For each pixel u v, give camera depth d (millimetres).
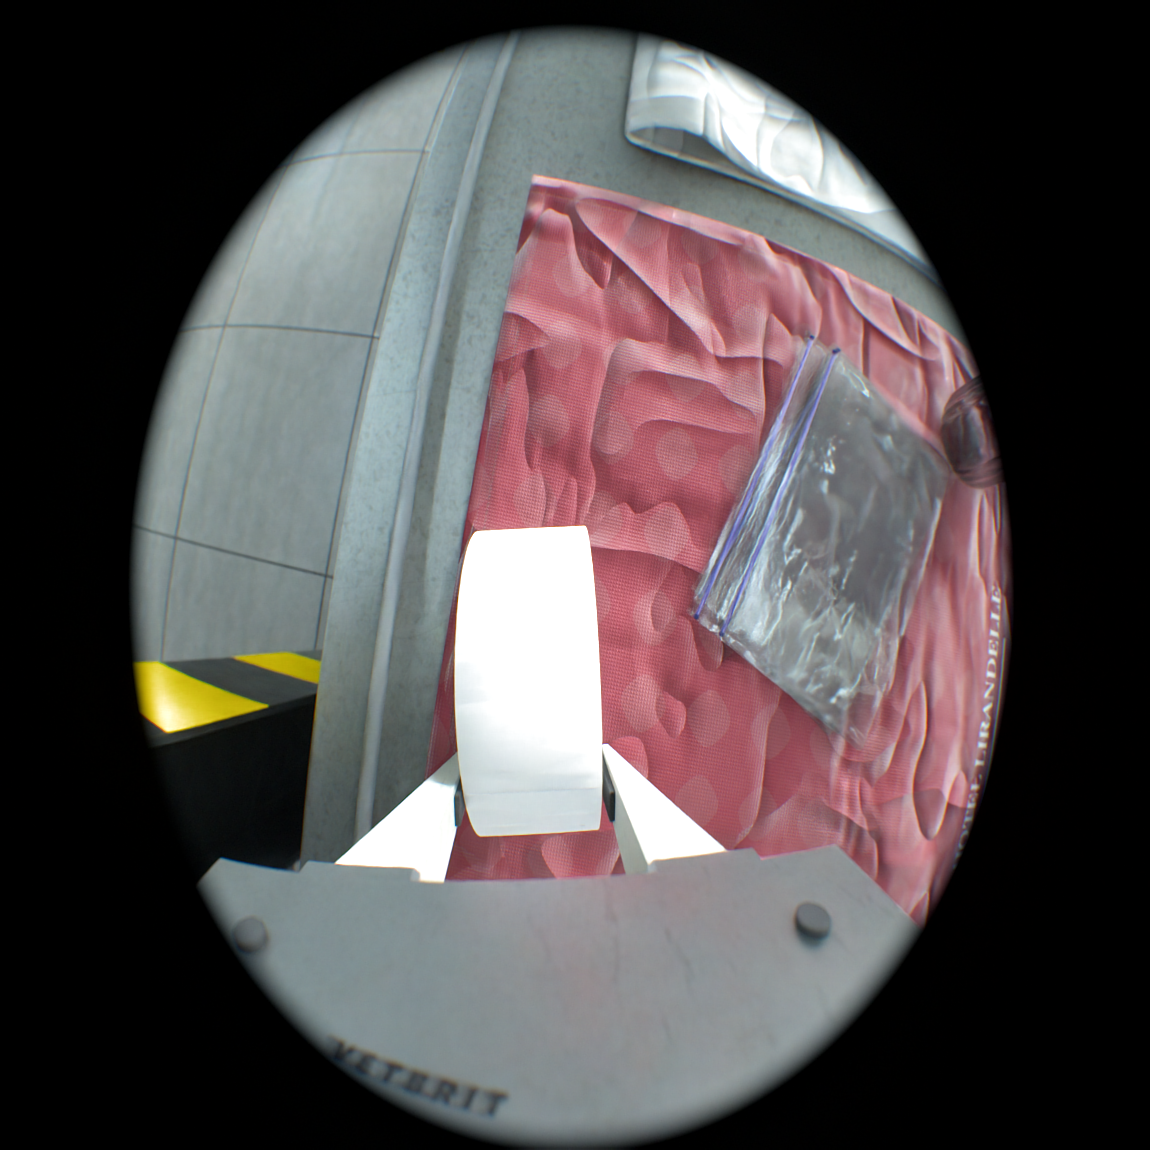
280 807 595
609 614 235
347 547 235
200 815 414
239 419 1102
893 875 230
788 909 60
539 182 251
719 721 233
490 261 248
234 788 483
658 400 244
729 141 245
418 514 237
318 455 1102
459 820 127
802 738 234
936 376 252
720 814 230
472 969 51
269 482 1093
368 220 1153
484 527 235
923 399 251
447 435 240
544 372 242
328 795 225
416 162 1171
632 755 231
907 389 251
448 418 241
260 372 1113
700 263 250
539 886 67
